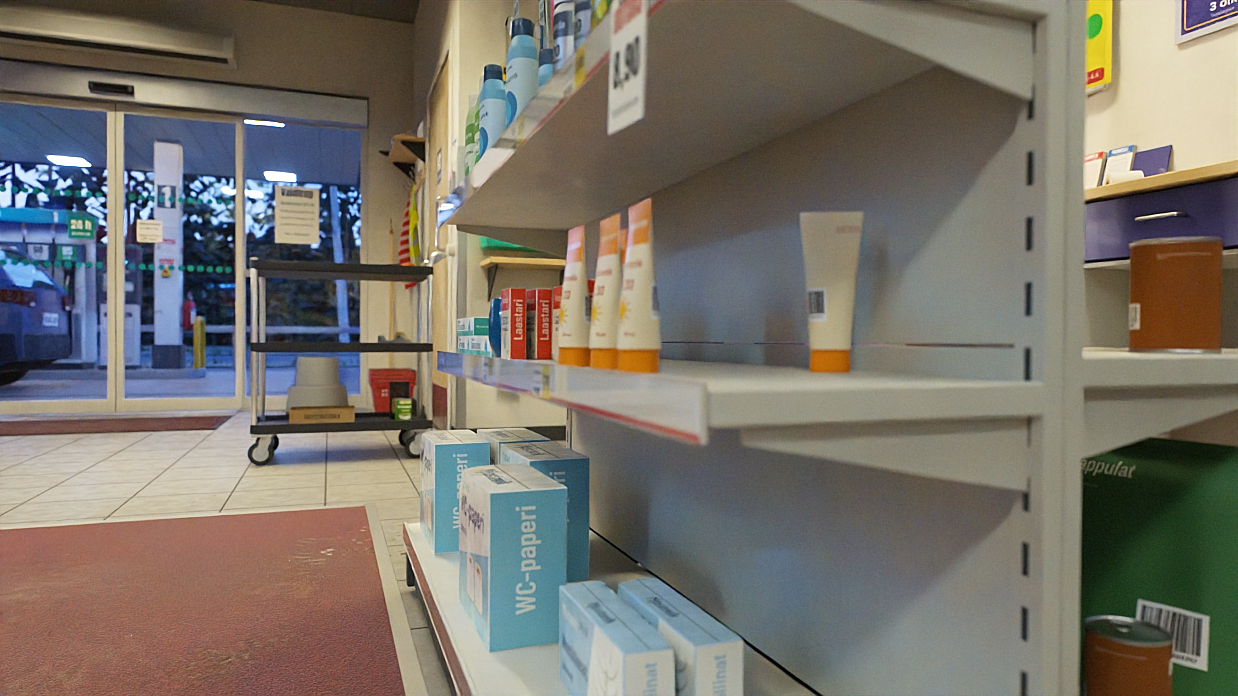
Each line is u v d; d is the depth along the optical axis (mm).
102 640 1346
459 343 1598
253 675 1210
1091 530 842
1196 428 2236
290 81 5630
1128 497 816
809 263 747
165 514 2308
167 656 1280
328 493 2636
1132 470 822
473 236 3895
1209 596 751
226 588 1630
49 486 2729
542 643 983
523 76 1073
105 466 3158
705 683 715
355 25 5781
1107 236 2071
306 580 1687
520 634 972
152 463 3241
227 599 1561
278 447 3739
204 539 2025
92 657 1275
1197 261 710
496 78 1276
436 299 4670
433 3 4802
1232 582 745
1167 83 2331
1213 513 748
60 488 2694
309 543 1992
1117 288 2217
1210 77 2217
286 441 3958
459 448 1411
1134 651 729
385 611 1498
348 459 3381
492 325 1204
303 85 5661
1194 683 758
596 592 861
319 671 1226
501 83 1269
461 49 3862
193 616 1465
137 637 1361
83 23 4927
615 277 766
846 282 736
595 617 783
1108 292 2205
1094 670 757
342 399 5417
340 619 1454
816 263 743
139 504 2444
